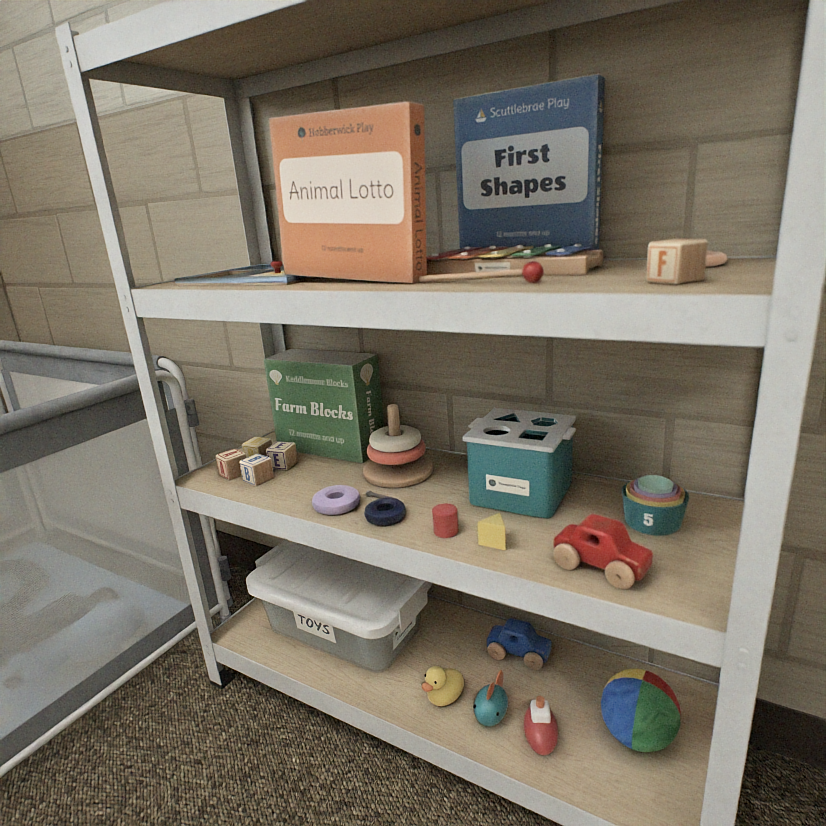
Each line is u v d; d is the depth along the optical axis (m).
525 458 0.880
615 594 0.721
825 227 0.479
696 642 0.661
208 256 1.372
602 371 0.980
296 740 1.131
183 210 1.365
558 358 1.012
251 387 1.443
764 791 0.970
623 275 0.724
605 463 1.032
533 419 0.968
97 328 1.705
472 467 0.929
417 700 1.052
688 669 1.079
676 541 0.819
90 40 0.842
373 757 1.084
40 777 1.093
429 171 1.024
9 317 1.920
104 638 1.201
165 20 0.761
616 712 0.899
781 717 1.012
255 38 0.888
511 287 0.694
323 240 0.848
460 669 1.115
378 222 0.787
